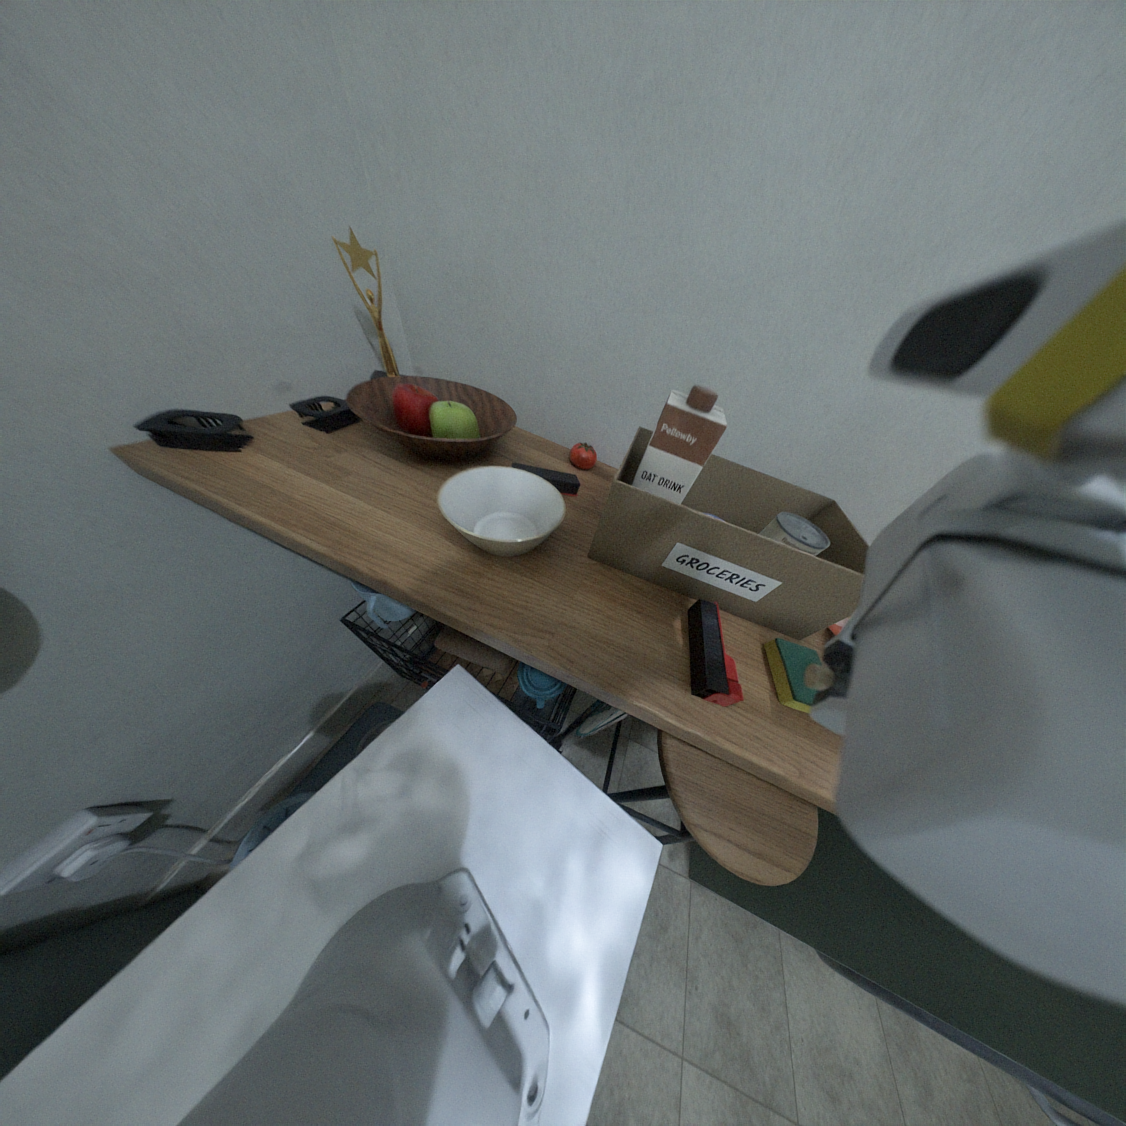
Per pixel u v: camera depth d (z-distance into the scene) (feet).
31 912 1.327
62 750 1.204
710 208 1.037
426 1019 0.544
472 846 0.928
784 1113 2.014
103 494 1.035
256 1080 0.356
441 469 1.399
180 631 1.398
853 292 1.051
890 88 0.787
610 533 1.079
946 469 1.302
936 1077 2.288
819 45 0.781
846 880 1.589
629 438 1.740
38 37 0.686
